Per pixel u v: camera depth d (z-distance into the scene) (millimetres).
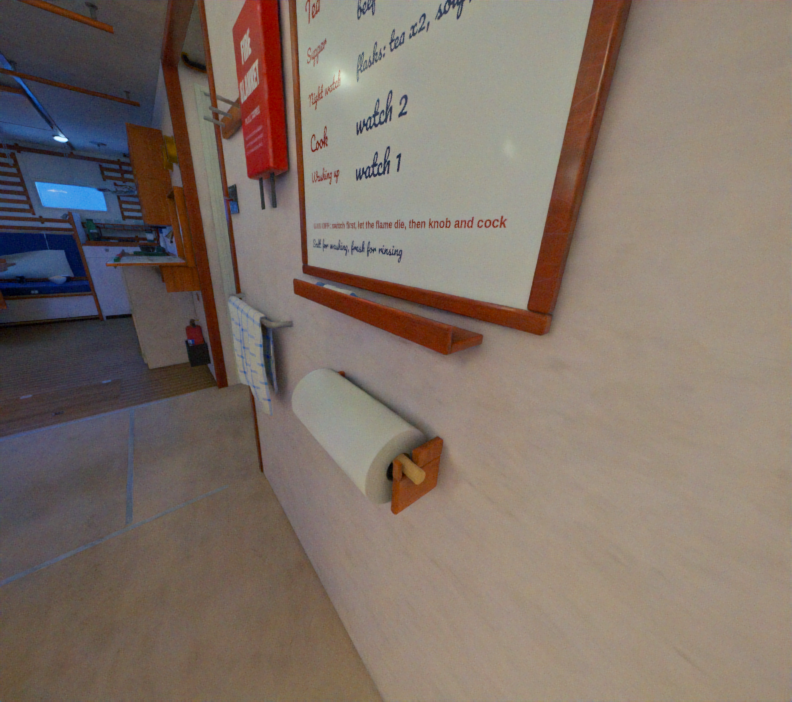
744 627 202
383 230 401
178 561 1060
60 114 2510
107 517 1210
